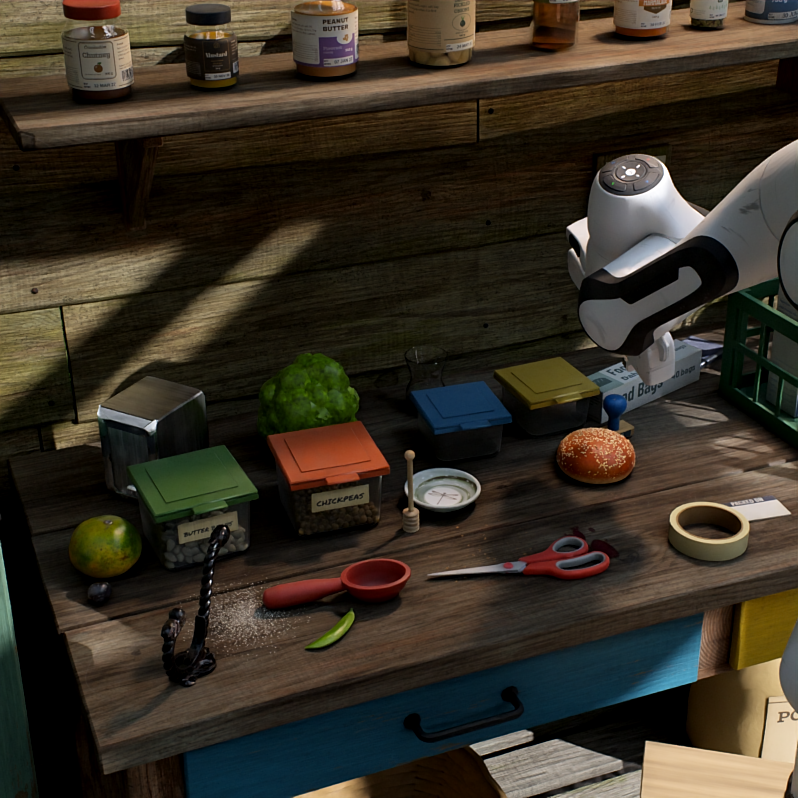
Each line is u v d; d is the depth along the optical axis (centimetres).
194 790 147.5
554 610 156.3
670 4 181.8
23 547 198.9
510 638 152.2
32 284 182.2
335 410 179.7
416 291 204.9
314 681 145.8
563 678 161.3
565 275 213.7
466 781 203.9
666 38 183.3
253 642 151.7
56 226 180.6
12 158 174.5
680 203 148.8
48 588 161.4
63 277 183.4
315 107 160.5
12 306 182.4
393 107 164.2
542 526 171.7
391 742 155.3
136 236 185.0
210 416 201.0
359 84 165.6
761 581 163.0
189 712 141.8
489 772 201.0
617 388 194.3
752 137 215.9
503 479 181.8
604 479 179.0
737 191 129.3
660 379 165.8
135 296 189.0
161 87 164.6
